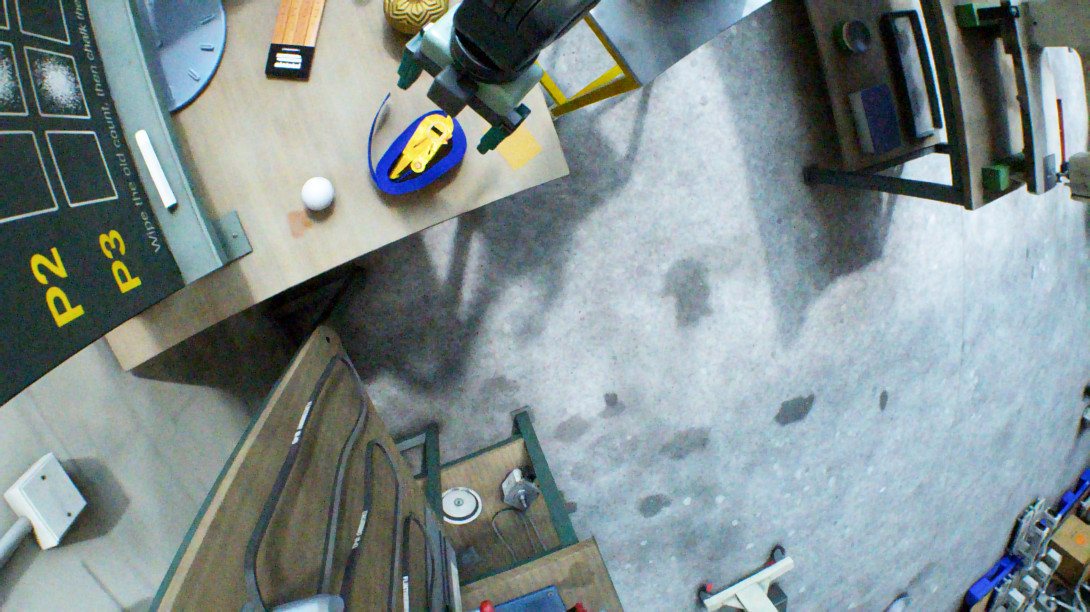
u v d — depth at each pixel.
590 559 1.027
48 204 0.276
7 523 0.333
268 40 0.537
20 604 0.305
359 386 0.818
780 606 2.190
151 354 0.635
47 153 0.278
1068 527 3.076
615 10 0.686
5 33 0.215
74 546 0.422
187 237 0.460
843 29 1.184
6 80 0.222
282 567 0.428
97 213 0.342
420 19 0.522
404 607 0.611
